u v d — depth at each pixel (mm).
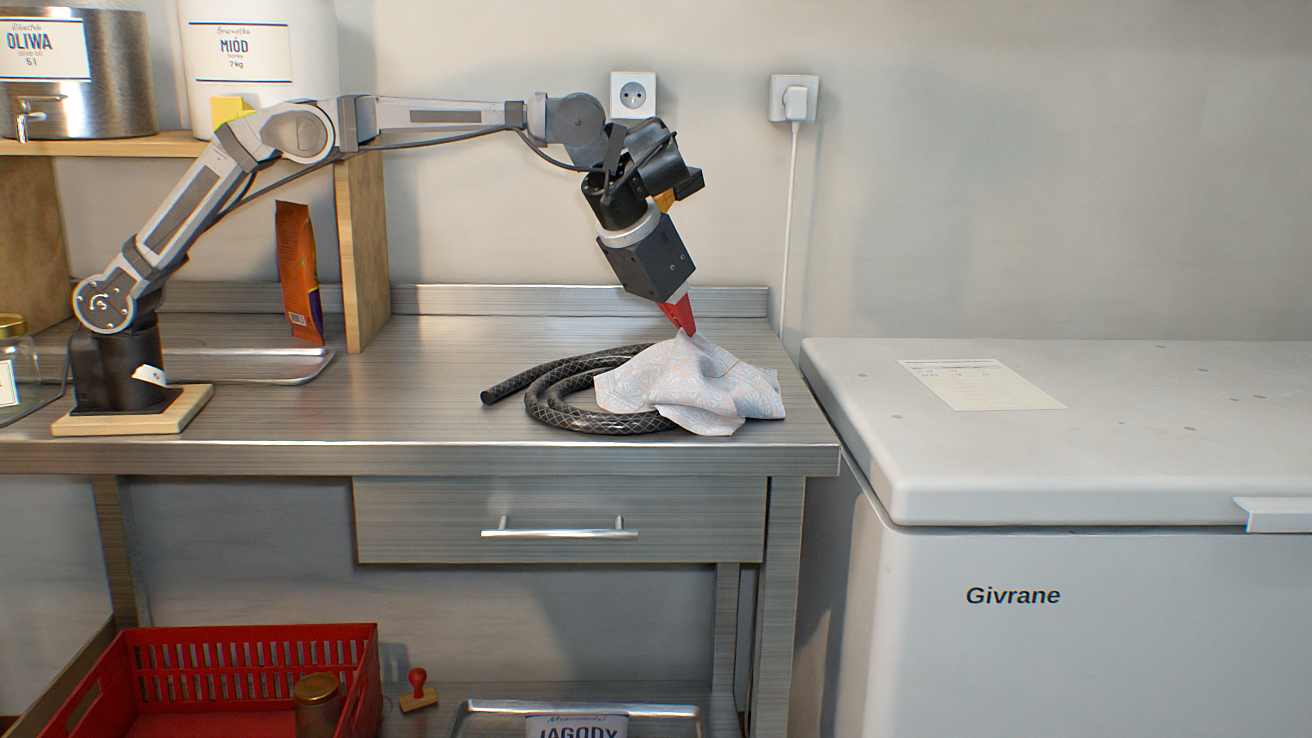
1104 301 1595
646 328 1489
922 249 1557
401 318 1517
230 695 1603
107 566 1587
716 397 1069
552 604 1723
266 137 971
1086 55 1477
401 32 1430
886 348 1446
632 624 1741
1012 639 1058
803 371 1471
